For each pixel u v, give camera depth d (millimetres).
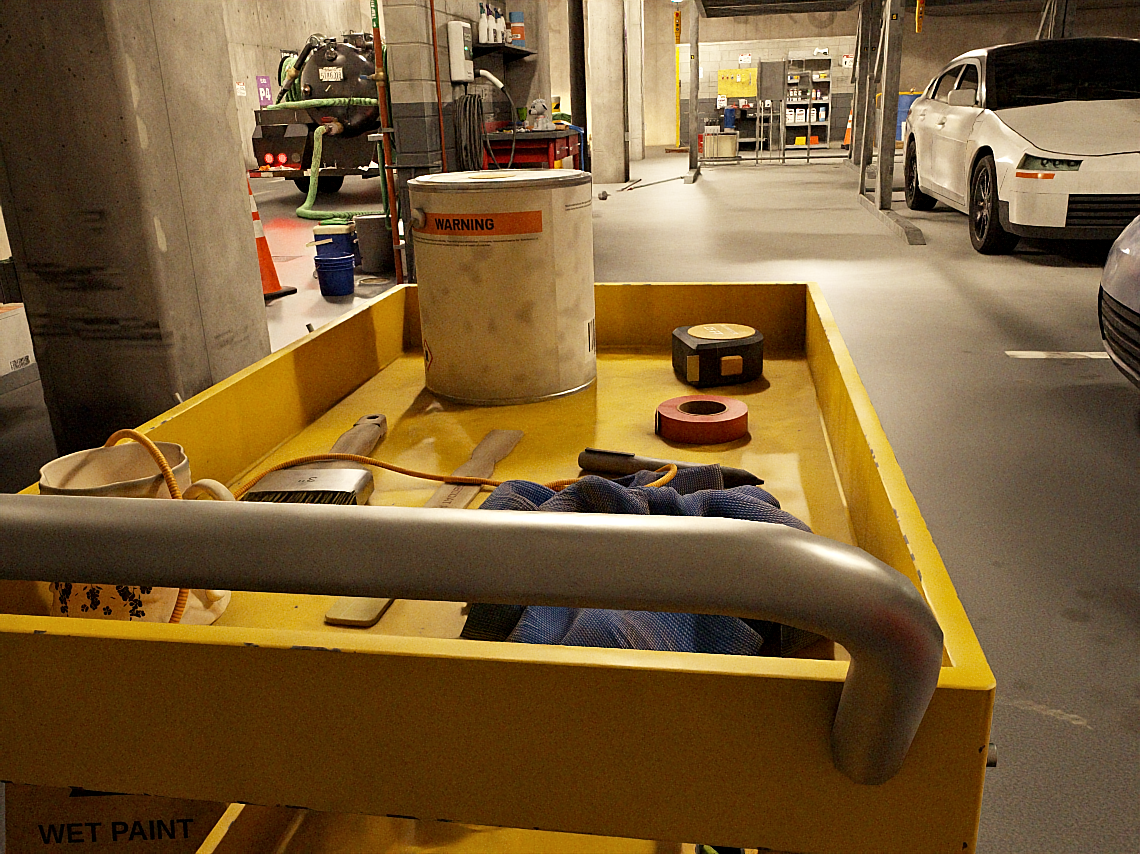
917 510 438
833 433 702
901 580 242
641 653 332
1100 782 1501
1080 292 5082
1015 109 6367
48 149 2567
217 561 249
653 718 330
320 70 11541
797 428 760
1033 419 3159
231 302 3023
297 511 251
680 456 709
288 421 780
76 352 2756
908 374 3717
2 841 1464
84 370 2771
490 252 805
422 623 492
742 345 870
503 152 6687
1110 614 1977
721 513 479
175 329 2721
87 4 2422
